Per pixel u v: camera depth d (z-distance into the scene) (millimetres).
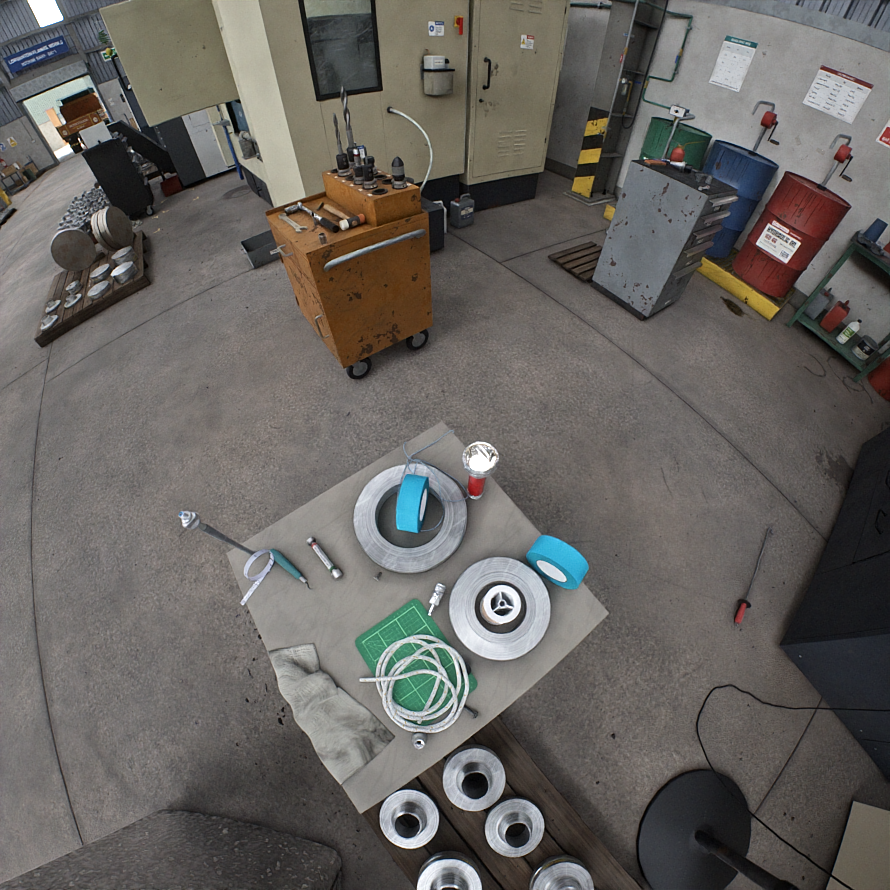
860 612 817
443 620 729
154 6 965
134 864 487
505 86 2110
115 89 8872
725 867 712
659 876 731
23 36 5475
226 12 1058
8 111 6879
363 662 679
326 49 2801
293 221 1306
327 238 1216
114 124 3236
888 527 955
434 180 2536
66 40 6583
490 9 1579
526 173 2921
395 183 1172
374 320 1554
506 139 2514
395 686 653
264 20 1118
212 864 577
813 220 1713
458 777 811
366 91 1693
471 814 826
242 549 720
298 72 1413
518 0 1588
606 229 2856
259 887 547
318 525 837
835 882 588
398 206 1216
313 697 629
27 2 4841
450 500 825
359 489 889
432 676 666
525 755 920
